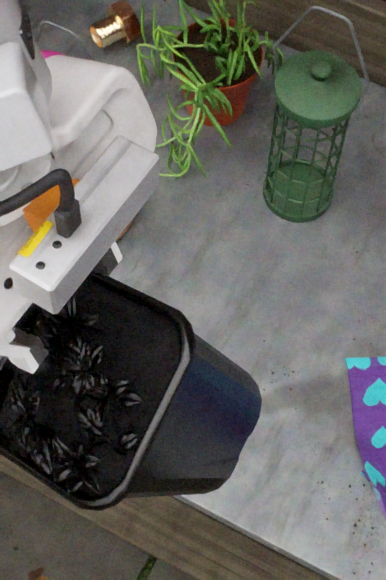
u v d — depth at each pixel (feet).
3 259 1.598
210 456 2.041
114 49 4.086
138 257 3.642
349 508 3.226
